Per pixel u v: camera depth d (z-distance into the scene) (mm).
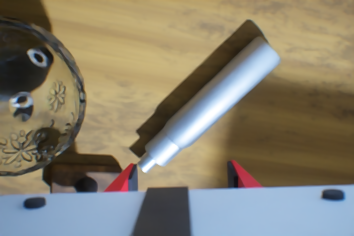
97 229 115
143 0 395
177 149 416
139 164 424
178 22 405
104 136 430
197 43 414
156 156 415
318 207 125
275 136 455
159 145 414
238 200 133
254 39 404
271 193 138
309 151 466
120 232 113
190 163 452
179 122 409
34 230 116
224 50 419
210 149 450
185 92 427
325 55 434
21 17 386
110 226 117
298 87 441
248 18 413
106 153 436
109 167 430
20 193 438
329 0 418
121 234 111
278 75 434
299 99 446
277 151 461
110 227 116
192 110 407
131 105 424
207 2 403
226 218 119
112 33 400
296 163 469
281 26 419
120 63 410
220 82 403
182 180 457
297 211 122
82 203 135
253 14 412
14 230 116
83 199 139
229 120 443
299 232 109
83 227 117
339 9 422
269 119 448
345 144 469
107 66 409
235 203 131
